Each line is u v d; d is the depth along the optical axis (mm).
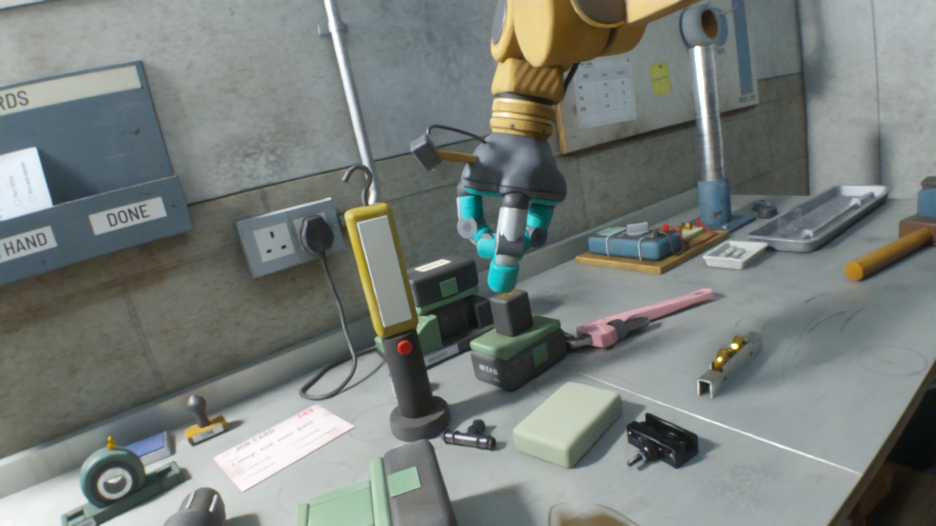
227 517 517
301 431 660
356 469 563
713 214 1162
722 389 572
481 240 519
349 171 536
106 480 617
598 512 436
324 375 817
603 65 1152
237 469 599
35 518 554
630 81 1209
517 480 497
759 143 1626
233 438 675
